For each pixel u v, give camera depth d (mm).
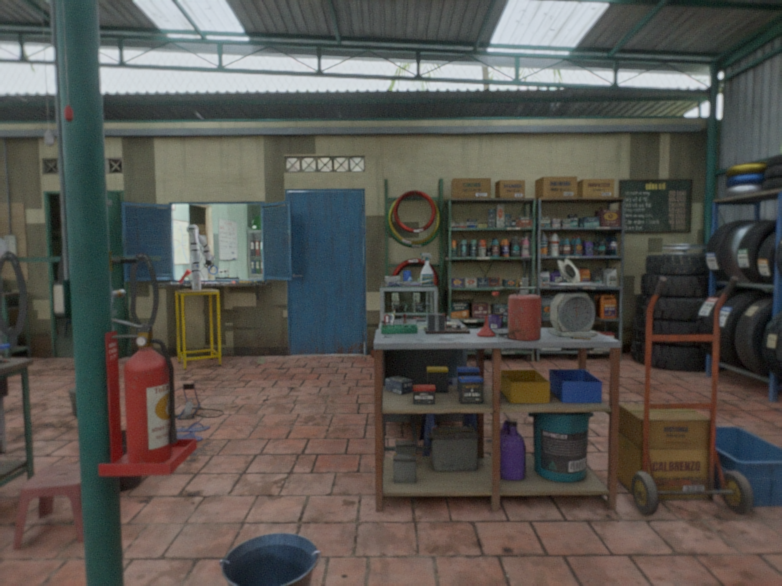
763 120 5448
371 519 2426
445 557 2117
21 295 3961
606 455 3169
